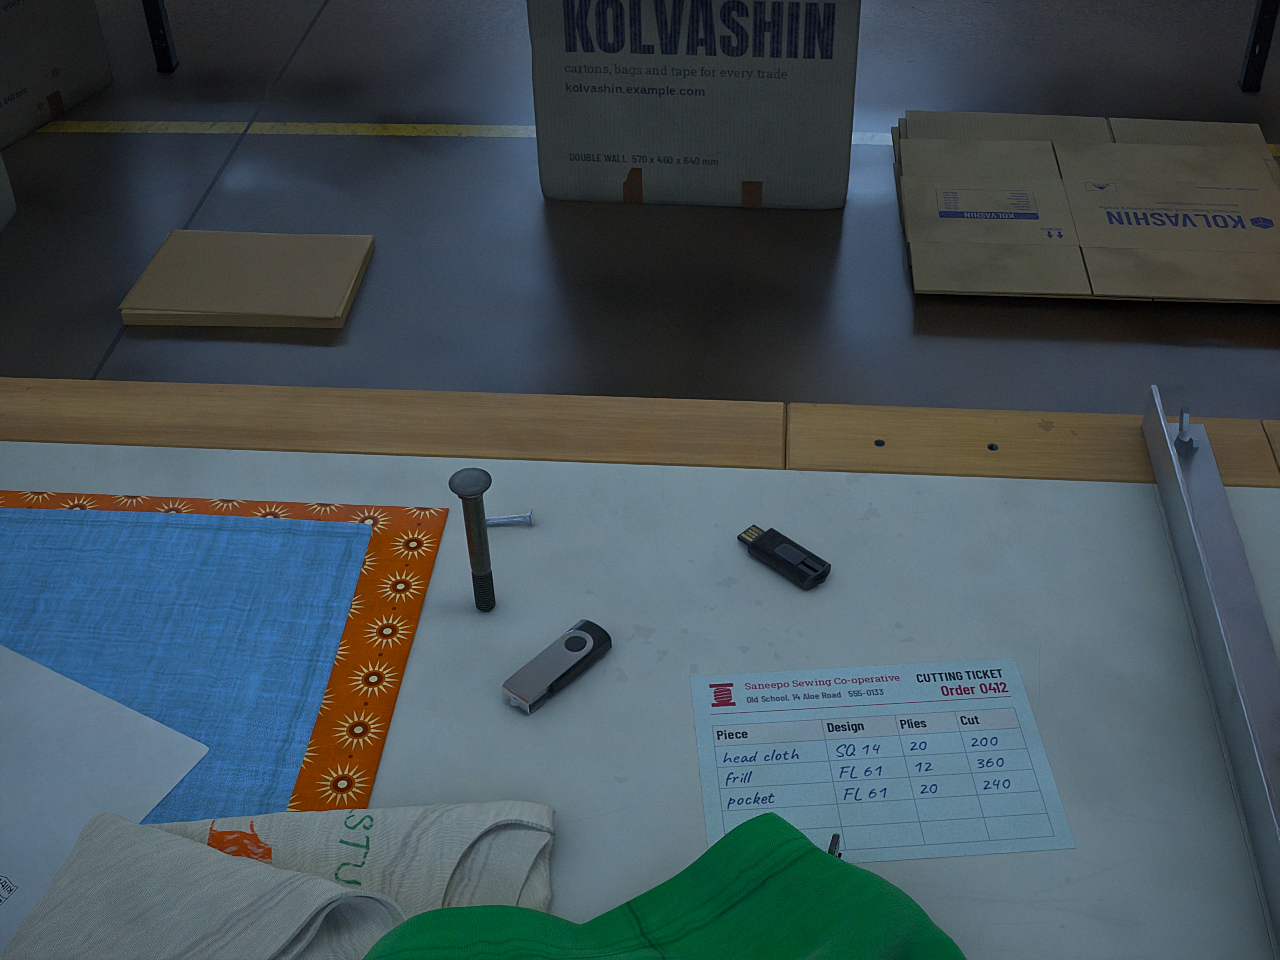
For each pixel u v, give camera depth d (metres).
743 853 0.549
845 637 0.692
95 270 2.659
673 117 2.665
